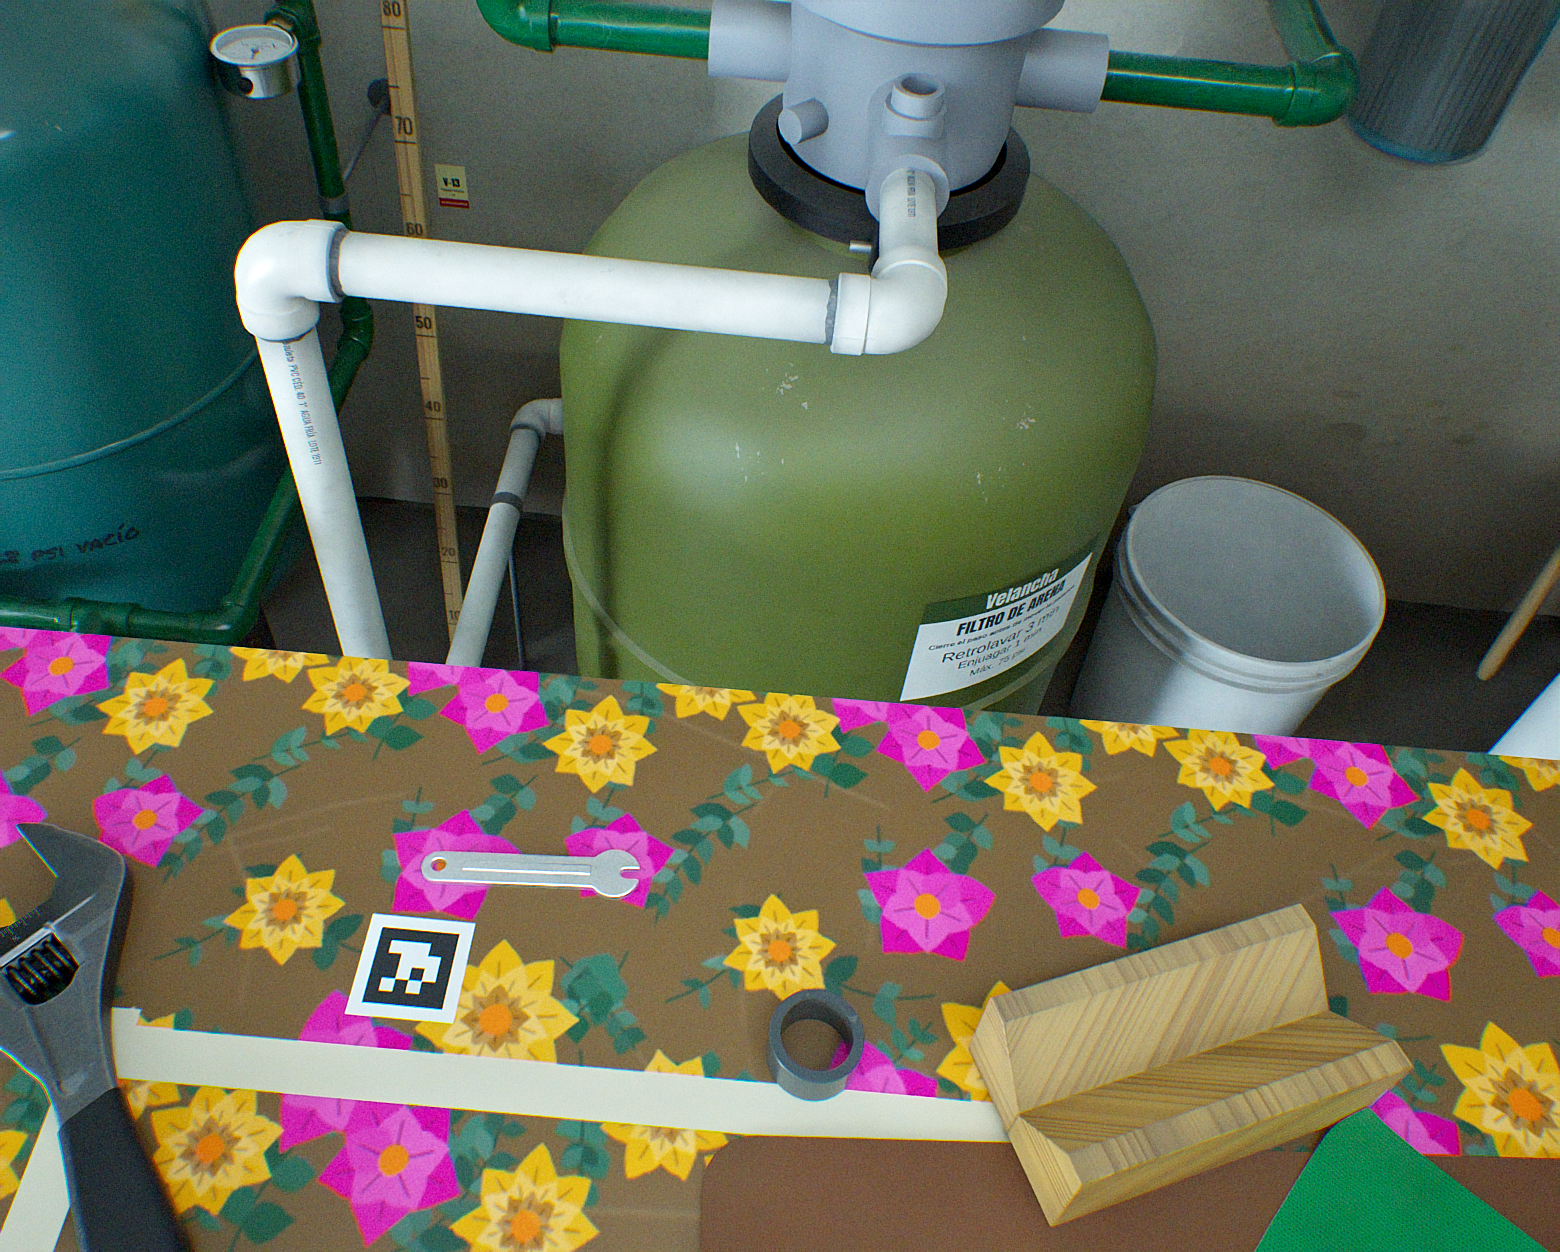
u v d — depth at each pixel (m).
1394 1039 0.595
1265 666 1.321
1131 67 0.864
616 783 0.657
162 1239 0.489
